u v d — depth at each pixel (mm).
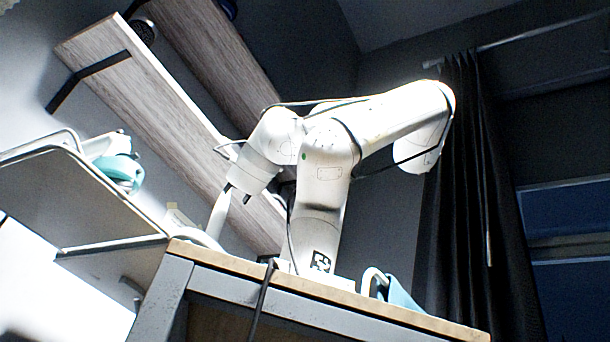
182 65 1438
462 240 1585
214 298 378
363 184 2203
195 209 1378
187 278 381
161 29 1362
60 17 1088
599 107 1876
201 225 1389
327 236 630
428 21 2726
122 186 637
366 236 1987
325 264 607
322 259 607
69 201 671
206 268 391
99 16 1188
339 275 1922
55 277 970
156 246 707
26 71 992
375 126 625
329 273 608
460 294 1410
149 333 348
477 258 1524
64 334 966
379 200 2086
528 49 2250
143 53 1001
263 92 1471
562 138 1863
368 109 643
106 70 1063
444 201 1653
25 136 966
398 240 1890
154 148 1255
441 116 670
